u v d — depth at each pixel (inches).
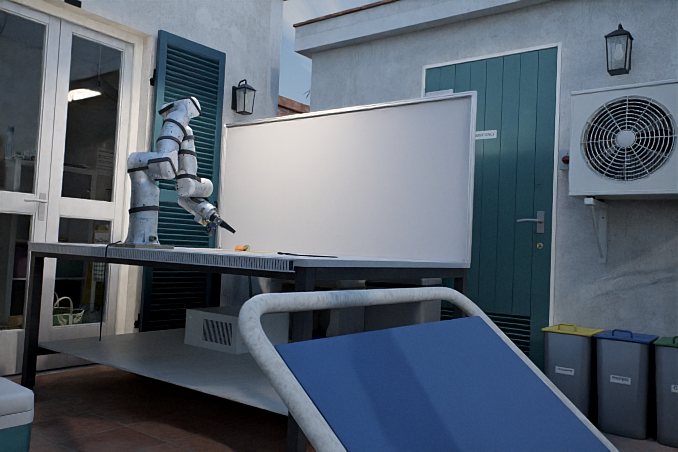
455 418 26.18
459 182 118.58
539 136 131.78
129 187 150.21
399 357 27.41
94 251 102.64
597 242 118.39
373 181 131.24
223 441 92.83
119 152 149.15
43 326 134.14
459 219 118.02
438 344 31.10
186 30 159.71
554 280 127.51
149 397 116.76
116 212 148.61
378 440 21.29
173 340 130.71
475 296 138.39
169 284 152.06
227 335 119.31
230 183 159.49
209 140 161.59
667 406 101.79
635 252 118.29
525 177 133.07
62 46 137.14
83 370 137.80
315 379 21.88
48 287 134.96
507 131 136.40
